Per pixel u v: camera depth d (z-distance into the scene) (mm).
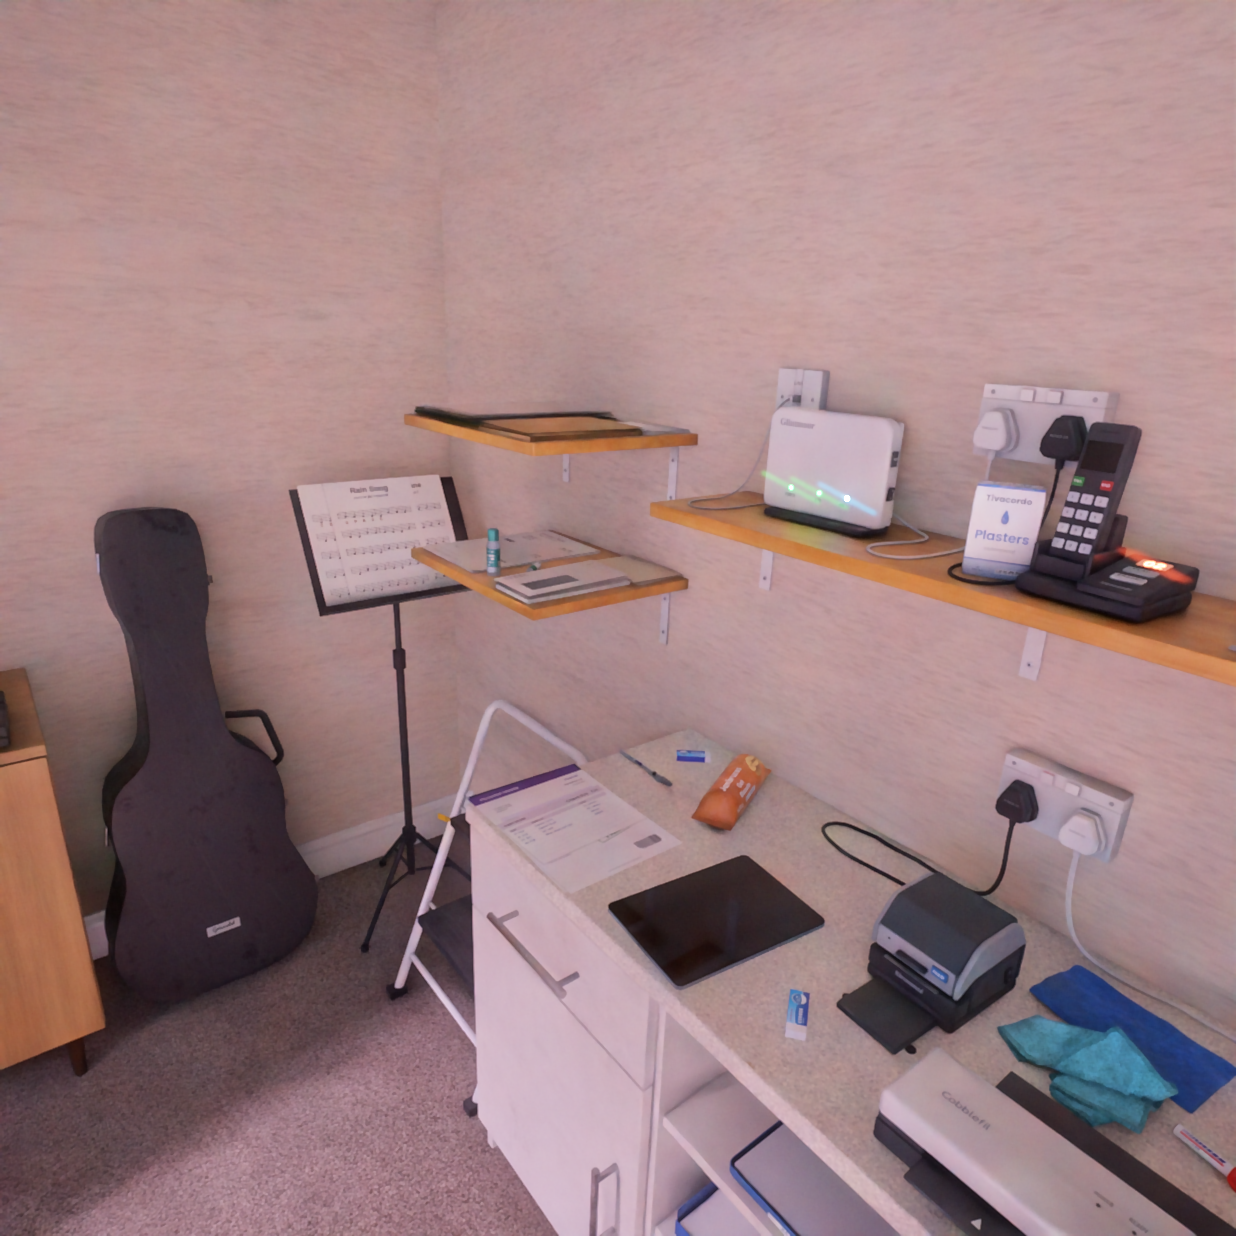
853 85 1124
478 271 1962
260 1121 1634
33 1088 1685
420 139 1966
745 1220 1157
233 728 2093
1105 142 903
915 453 1150
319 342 1956
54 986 1576
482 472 2120
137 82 1612
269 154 1784
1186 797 957
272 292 1864
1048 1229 672
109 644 1864
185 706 1788
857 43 1108
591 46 1517
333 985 1975
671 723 1691
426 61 1925
